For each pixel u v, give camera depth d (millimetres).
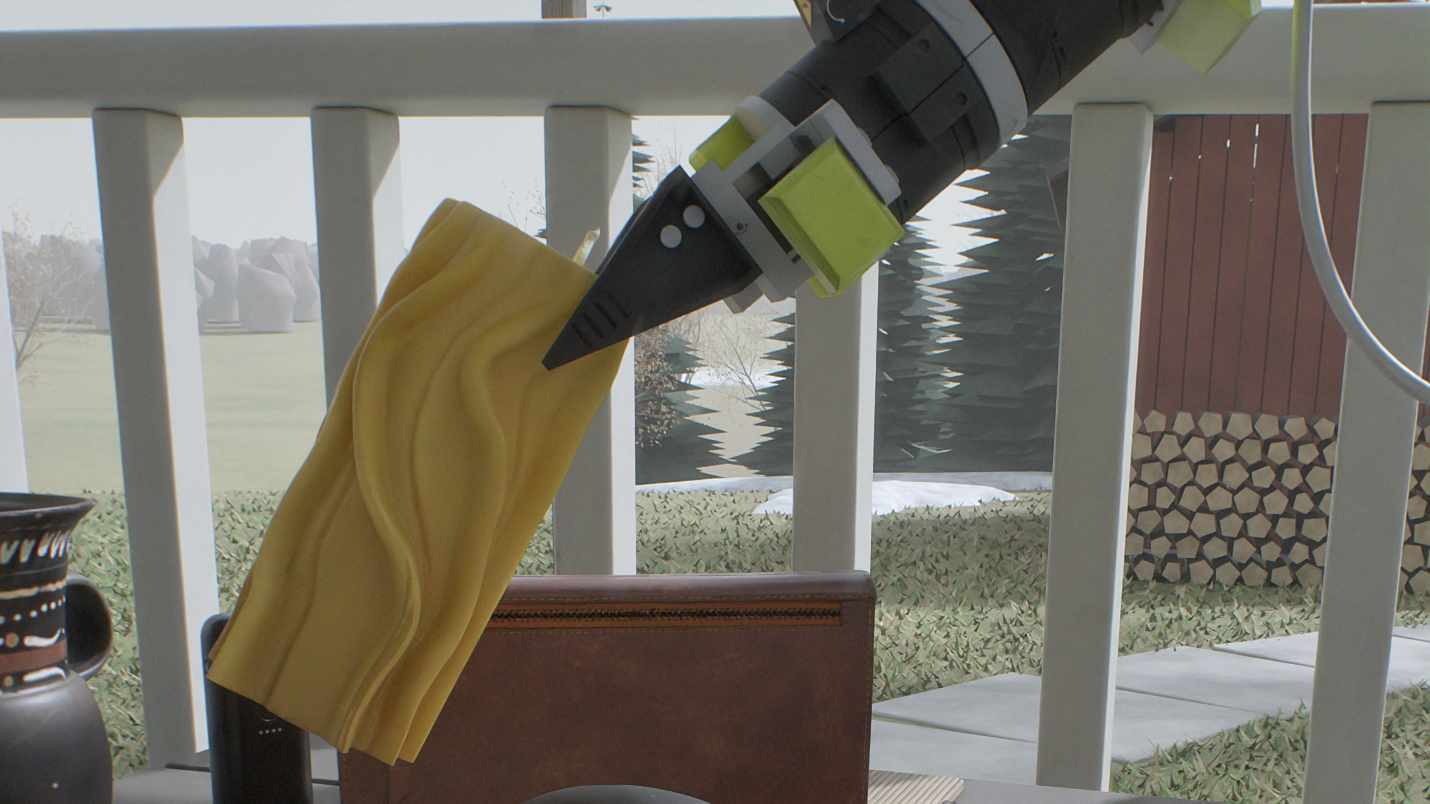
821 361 825
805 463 840
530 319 455
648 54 795
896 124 469
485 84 819
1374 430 768
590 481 872
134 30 861
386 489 463
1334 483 779
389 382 466
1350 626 792
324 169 867
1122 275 779
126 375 926
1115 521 808
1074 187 775
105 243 910
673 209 441
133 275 910
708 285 448
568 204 838
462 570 476
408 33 823
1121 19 487
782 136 439
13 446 1015
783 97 472
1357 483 775
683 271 445
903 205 487
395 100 837
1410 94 722
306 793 668
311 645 469
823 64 472
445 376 459
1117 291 782
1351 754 806
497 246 453
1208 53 509
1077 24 477
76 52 870
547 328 459
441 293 455
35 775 488
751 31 781
